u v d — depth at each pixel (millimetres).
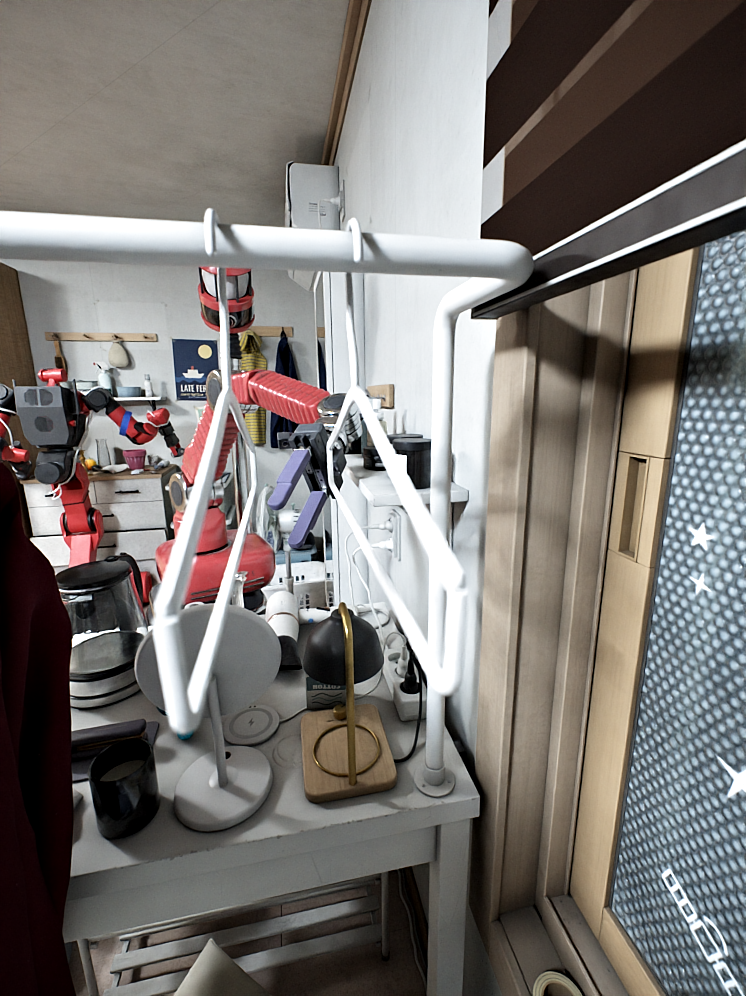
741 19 201
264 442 3344
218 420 249
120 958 1014
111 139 1760
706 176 219
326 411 803
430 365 823
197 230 275
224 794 614
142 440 2552
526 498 515
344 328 1410
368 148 1226
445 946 681
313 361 3302
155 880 551
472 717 718
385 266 305
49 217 260
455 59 642
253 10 1177
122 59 1343
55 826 488
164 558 1321
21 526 472
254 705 801
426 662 179
